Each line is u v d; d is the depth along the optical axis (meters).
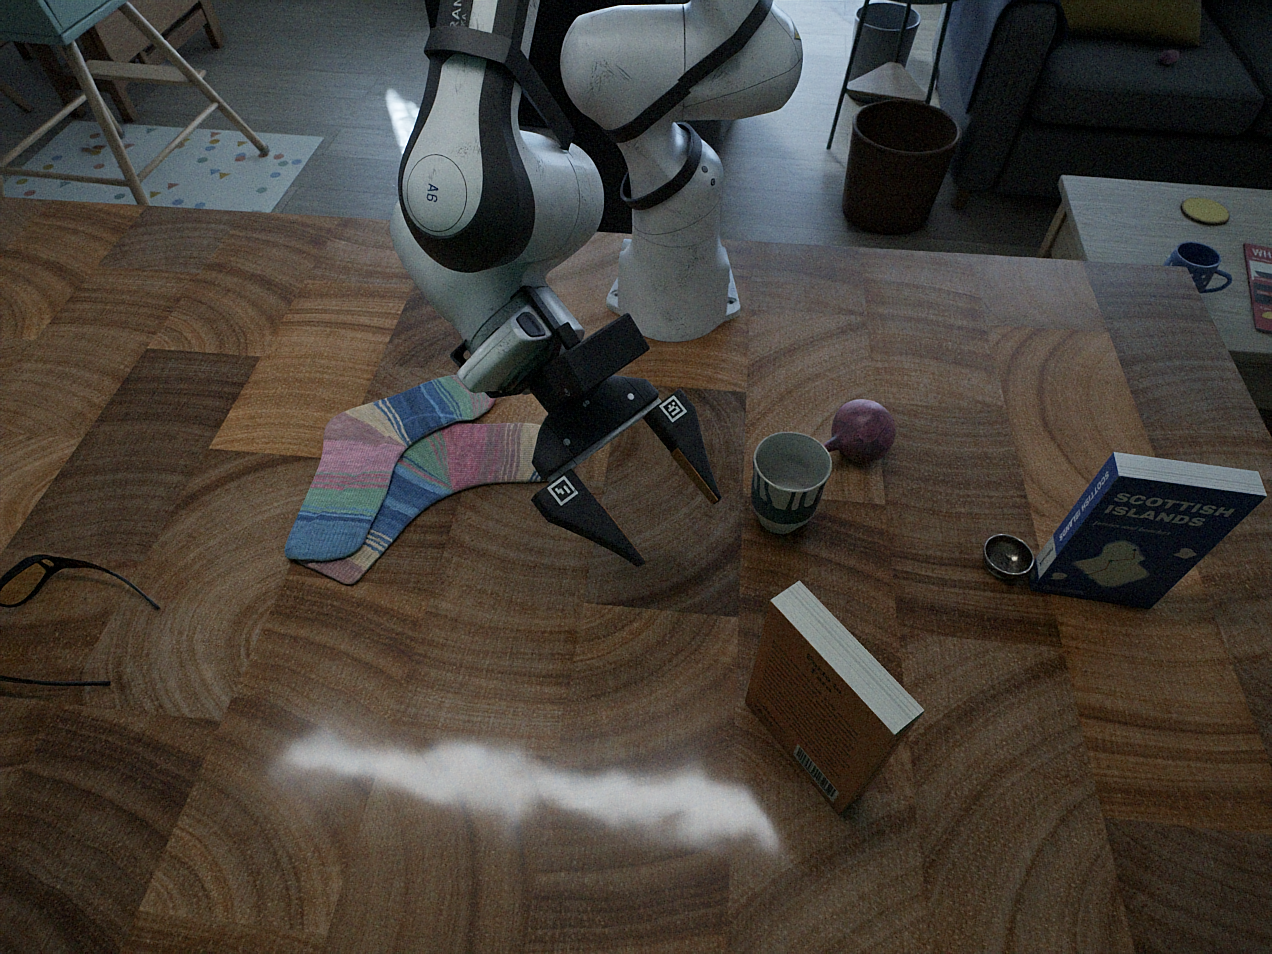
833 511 0.898
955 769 0.721
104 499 0.917
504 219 0.527
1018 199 2.502
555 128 0.572
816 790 0.711
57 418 0.995
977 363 1.041
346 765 0.728
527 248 0.575
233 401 1.010
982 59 2.107
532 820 0.697
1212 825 0.690
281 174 2.619
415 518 0.896
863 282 1.145
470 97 0.510
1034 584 0.824
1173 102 2.066
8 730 0.750
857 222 2.408
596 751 0.734
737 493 0.914
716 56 0.788
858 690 0.560
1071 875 0.666
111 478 0.935
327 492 0.911
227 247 1.208
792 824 0.693
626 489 0.919
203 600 0.834
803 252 1.189
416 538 0.880
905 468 0.935
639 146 0.869
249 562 0.863
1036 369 1.034
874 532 0.880
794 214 2.463
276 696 0.769
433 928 0.646
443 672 0.783
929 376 1.027
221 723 0.753
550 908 0.655
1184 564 0.752
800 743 0.691
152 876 0.672
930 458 0.944
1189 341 1.063
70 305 1.128
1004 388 1.013
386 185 2.580
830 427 0.975
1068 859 0.674
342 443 0.956
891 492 0.913
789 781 0.716
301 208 2.504
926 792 0.709
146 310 1.120
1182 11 2.123
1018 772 0.719
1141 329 1.079
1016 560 0.852
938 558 0.858
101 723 0.754
